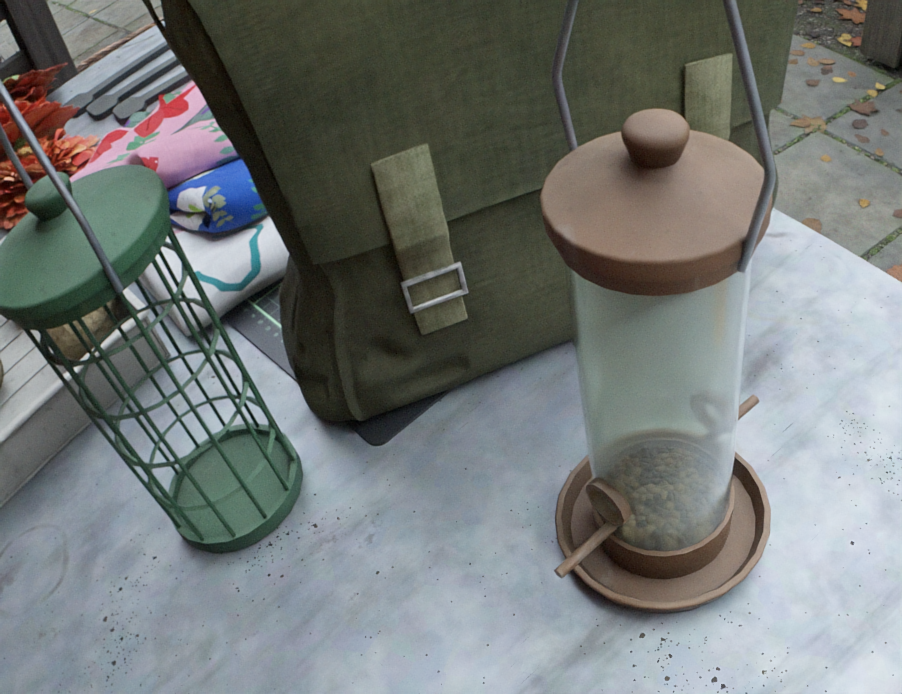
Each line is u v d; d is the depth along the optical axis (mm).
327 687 434
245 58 267
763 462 485
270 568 460
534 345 496
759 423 494
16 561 464
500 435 491
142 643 443
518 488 477
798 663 441
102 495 480
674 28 345
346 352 439
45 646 442
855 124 1869
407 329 438
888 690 436
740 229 262
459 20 297
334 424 495
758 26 365
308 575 458
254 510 464
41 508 477
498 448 487
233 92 283
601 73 351
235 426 481
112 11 2339
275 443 481
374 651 442
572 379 506
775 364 511
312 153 321
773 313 527
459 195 376
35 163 567
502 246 421
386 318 427
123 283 295
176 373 514
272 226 522
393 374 460
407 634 445
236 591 454
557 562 461
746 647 444
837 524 470
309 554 463
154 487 431
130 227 285
